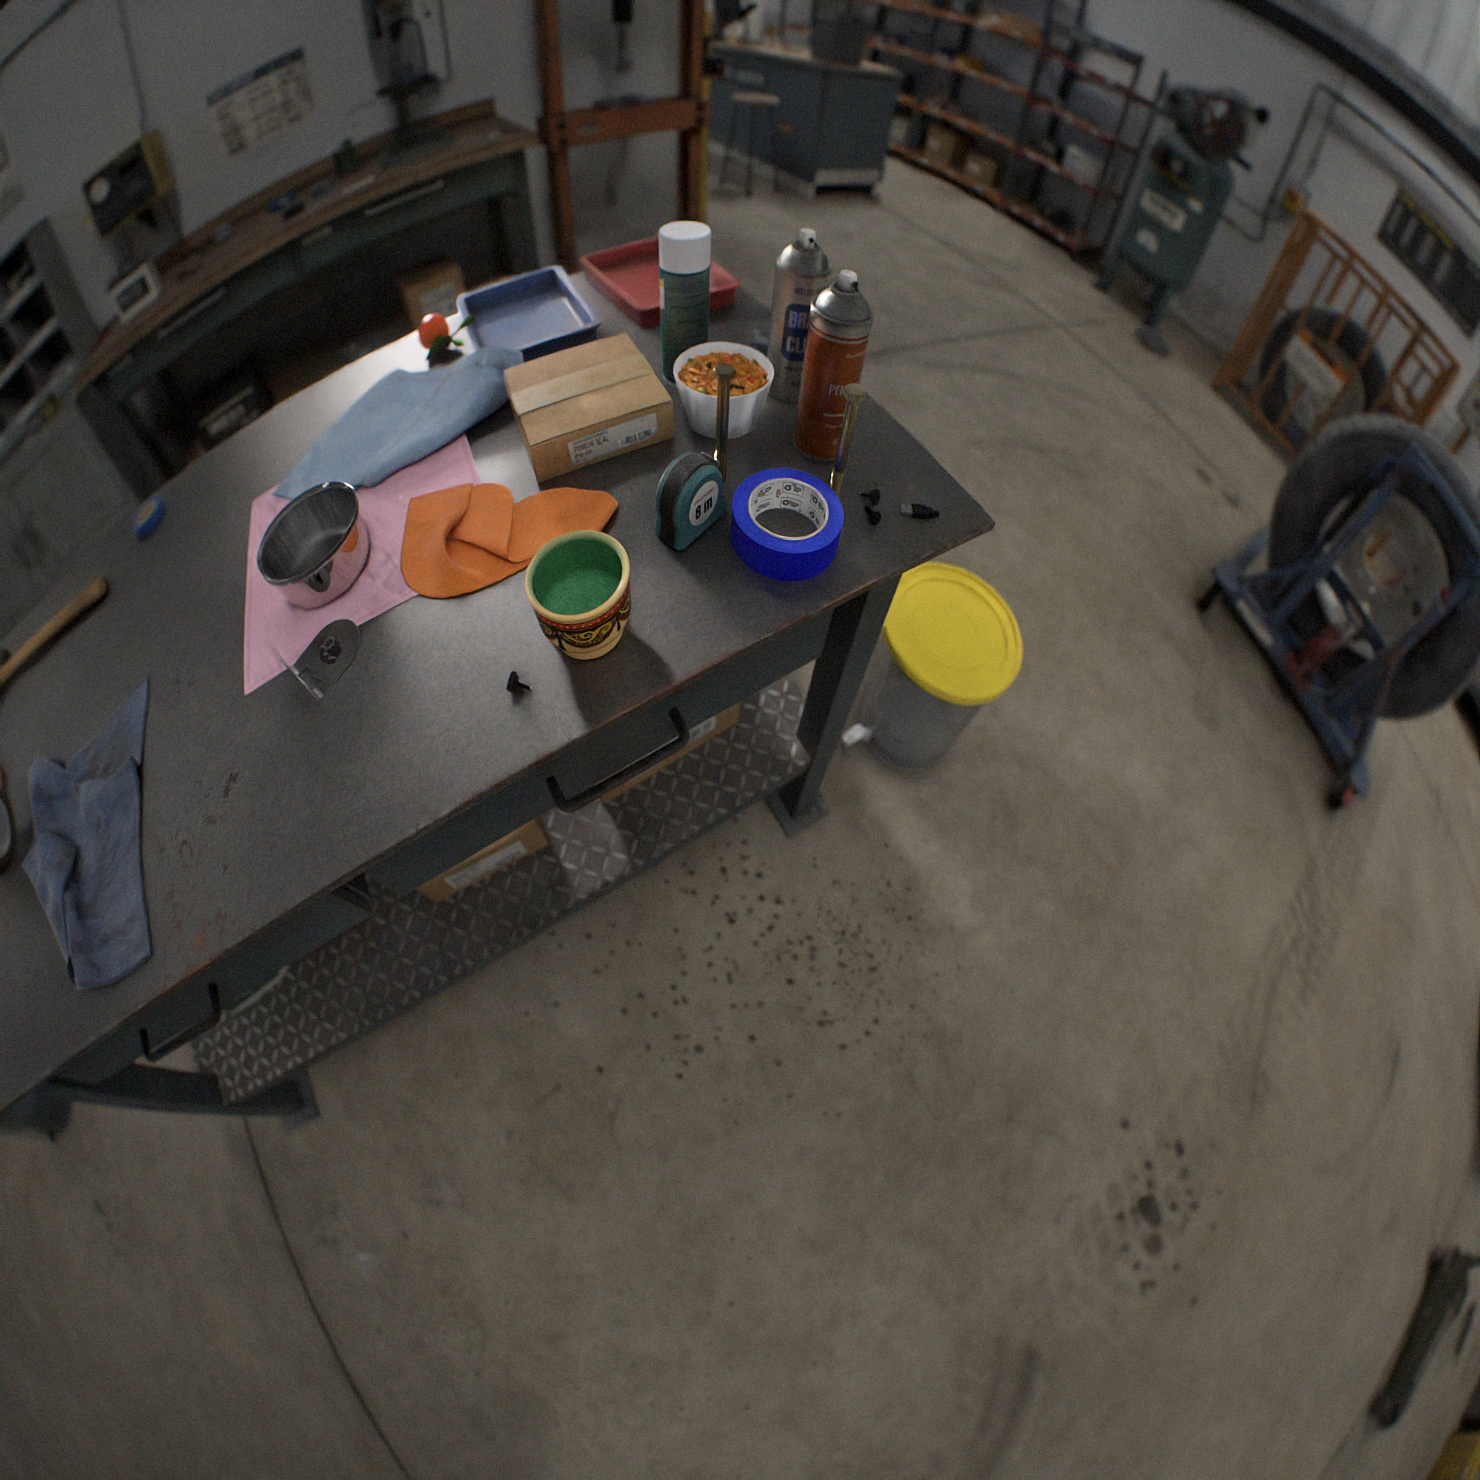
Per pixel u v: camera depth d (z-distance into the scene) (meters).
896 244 2.996
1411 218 1.107
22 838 0.357
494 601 0.528
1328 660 1.544
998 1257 0.963
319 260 1.271
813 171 3.125
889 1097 1.119
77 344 0.927
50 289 0.687
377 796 0.438
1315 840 1.431
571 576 0.509
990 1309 0.909
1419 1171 0.859
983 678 1.128
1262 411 2.842
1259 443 2.587
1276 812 1.467
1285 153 1.693
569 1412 0.775
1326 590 1.515
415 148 1.264
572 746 0.477
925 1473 0.725
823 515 0.565
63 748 0.415
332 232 1.230
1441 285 1.155
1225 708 1.625
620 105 1.564
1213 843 1.407
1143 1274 0.912
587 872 0.988
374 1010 0.848
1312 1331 0.712
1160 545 1.943
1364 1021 1.149
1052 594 1.750
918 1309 0.917
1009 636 1.172
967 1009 1.204
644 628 0.523
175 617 0.504
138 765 0.418
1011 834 1.389
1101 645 1.679
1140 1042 1.168
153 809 0.406
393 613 0.517
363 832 0.424
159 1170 0.809
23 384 0.862
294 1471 0.523
